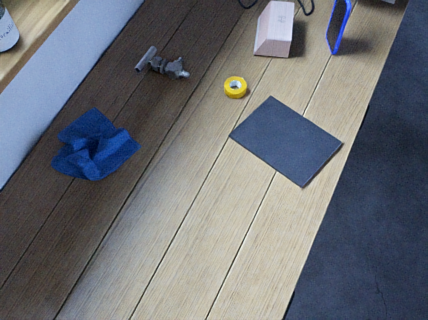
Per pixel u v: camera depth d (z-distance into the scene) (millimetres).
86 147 1033
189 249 933
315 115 1071
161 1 1239
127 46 1169
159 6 1231
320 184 993
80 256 928
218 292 899
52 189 994
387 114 2147
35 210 973
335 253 1856
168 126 1061
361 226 1905
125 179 1003
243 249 931
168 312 879
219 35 1182
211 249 932
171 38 1186
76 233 950
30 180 1005
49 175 1009
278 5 1133
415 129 2110
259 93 1100
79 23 1021
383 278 1810
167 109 1082
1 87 672
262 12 1180
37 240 944
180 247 935
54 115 1078
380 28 1189
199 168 1013
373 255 1851
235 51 1158
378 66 1134
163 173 1008
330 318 1746
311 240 938
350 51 1155
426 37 2356
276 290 895
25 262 924
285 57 1142
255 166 1013
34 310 882
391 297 1777
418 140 2084
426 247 1863
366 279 1809
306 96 1095
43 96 1009
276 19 1112
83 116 1074
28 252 933
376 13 1213
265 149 1020
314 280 1809
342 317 1747
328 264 1837
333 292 1788
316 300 1776
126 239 943
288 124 1048
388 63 2281
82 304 887
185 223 957
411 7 2451
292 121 1051
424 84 2223
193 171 1010
